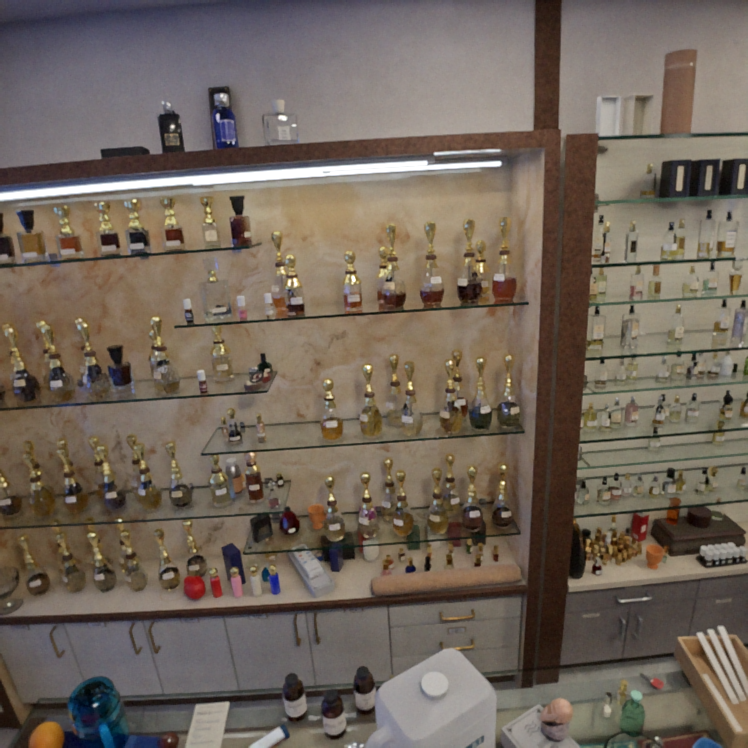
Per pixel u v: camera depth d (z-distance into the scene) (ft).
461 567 6.234
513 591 5.815
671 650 6.596
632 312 5.391
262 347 5.895
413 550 6.614
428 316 5.856
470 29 5.008
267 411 6.139
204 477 6.380
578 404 5.340
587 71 5.160
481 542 6.606
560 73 5.158
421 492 6.556
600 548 6.420
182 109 5.136
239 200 5.059
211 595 6.003
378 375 6.051
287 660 6.196
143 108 5.117
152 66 5.001
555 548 5.890
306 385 6.056
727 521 6.536
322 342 5.904
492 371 6.088
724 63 5.168
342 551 6.475
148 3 4.733
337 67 5.074
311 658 6.200
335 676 6.304
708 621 6.469
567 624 6.371
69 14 4.788
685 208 5.604
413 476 6.481
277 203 5.419
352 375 6.039
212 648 6.100
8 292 5.590
